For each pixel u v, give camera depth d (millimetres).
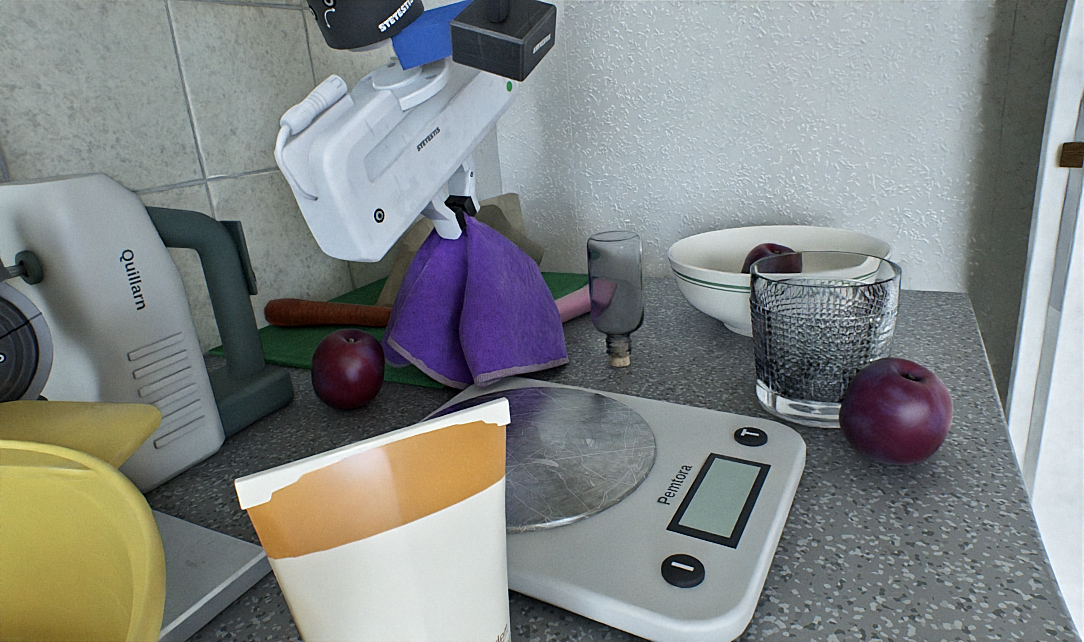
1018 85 715
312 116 340
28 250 334
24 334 230
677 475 322
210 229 435
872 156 803
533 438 363
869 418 329
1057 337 556
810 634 246
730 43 837
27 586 165
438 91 384
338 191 344
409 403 466
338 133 342
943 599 256
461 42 333
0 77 447
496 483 152
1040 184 549
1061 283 548
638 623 244
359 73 748
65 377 358
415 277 474
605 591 253
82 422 174
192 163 576
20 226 331
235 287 455
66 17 479
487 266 455
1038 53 700
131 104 525
